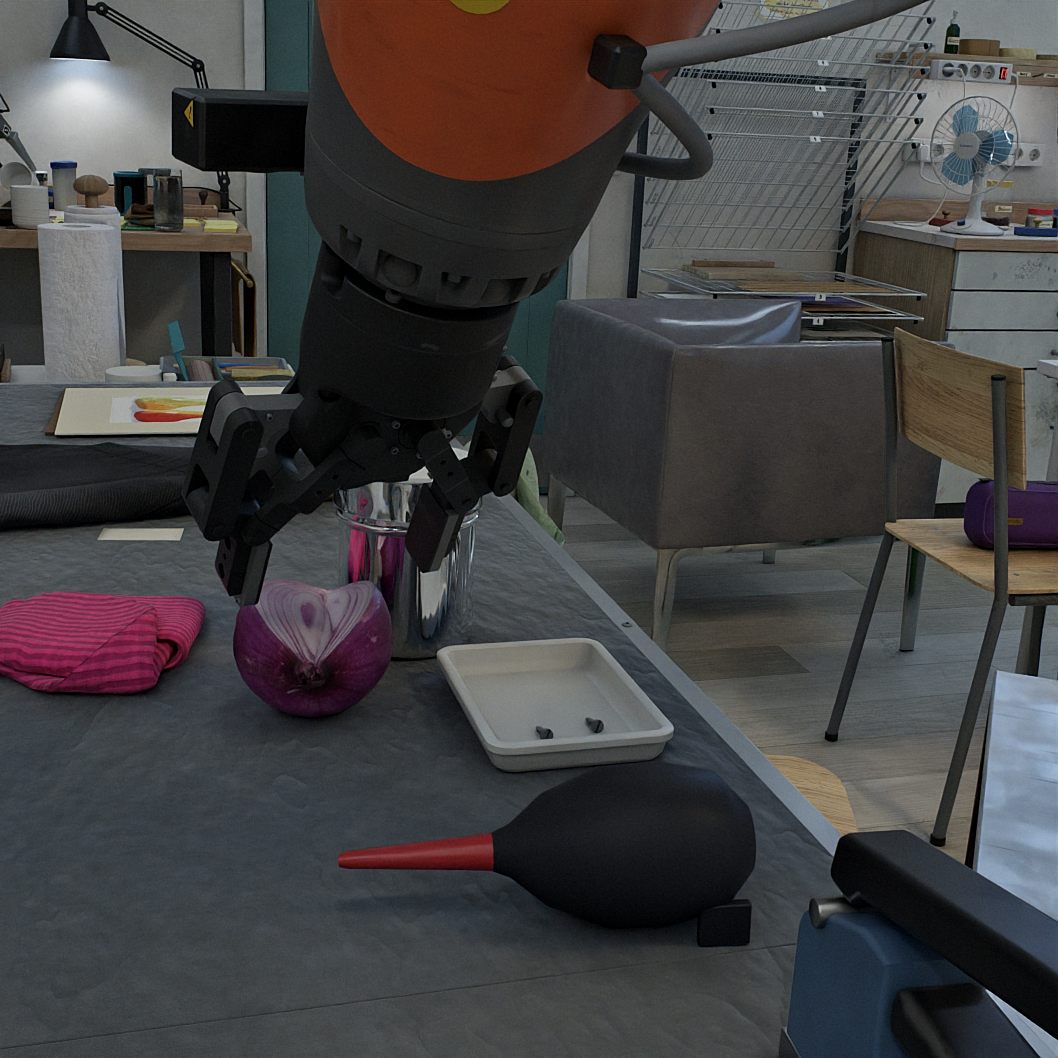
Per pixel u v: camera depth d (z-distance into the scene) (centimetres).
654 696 66.8
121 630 64.3
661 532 289.1
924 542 248.9
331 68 42.3
